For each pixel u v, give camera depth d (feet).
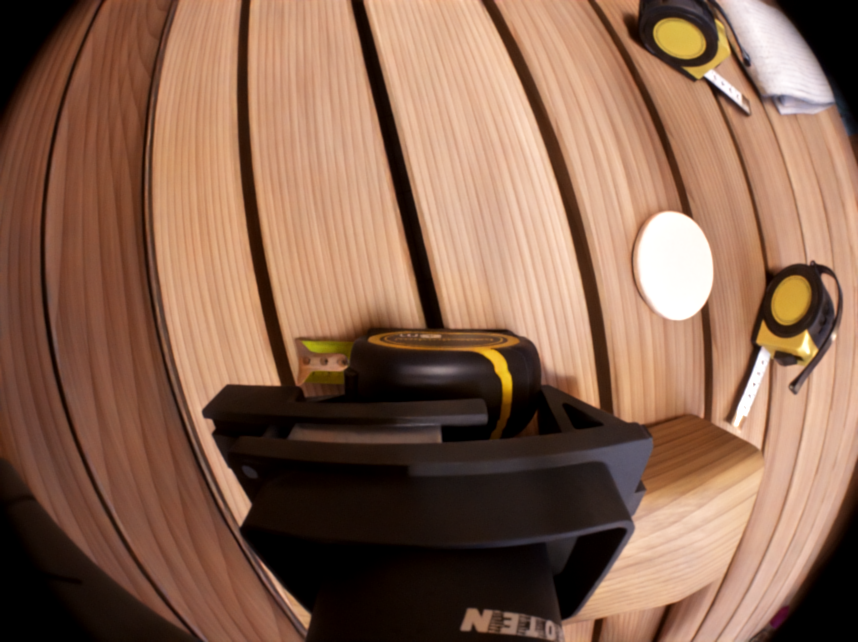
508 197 0.590
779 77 0.394
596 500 0.179
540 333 0.606
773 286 0.542
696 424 0.528
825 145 0.514
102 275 0.482
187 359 0.629
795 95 0.393
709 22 0.330
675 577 0.363
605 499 0.178
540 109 0.608
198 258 0.612
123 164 0.539
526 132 0.579
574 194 0.598
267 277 0.678
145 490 0.465
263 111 0.586
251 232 0.634
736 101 0.511
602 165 0.579
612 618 0.665
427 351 0.373
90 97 0.375
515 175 0.586
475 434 0.276
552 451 0.216
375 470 0.225
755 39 0.383
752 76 0.488
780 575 0.667
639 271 0.565
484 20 0.558
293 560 0.237
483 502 0.196
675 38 0.440
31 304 0.285
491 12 0.609
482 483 0.212
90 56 0.324
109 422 0.433
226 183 0.599
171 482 0.551
